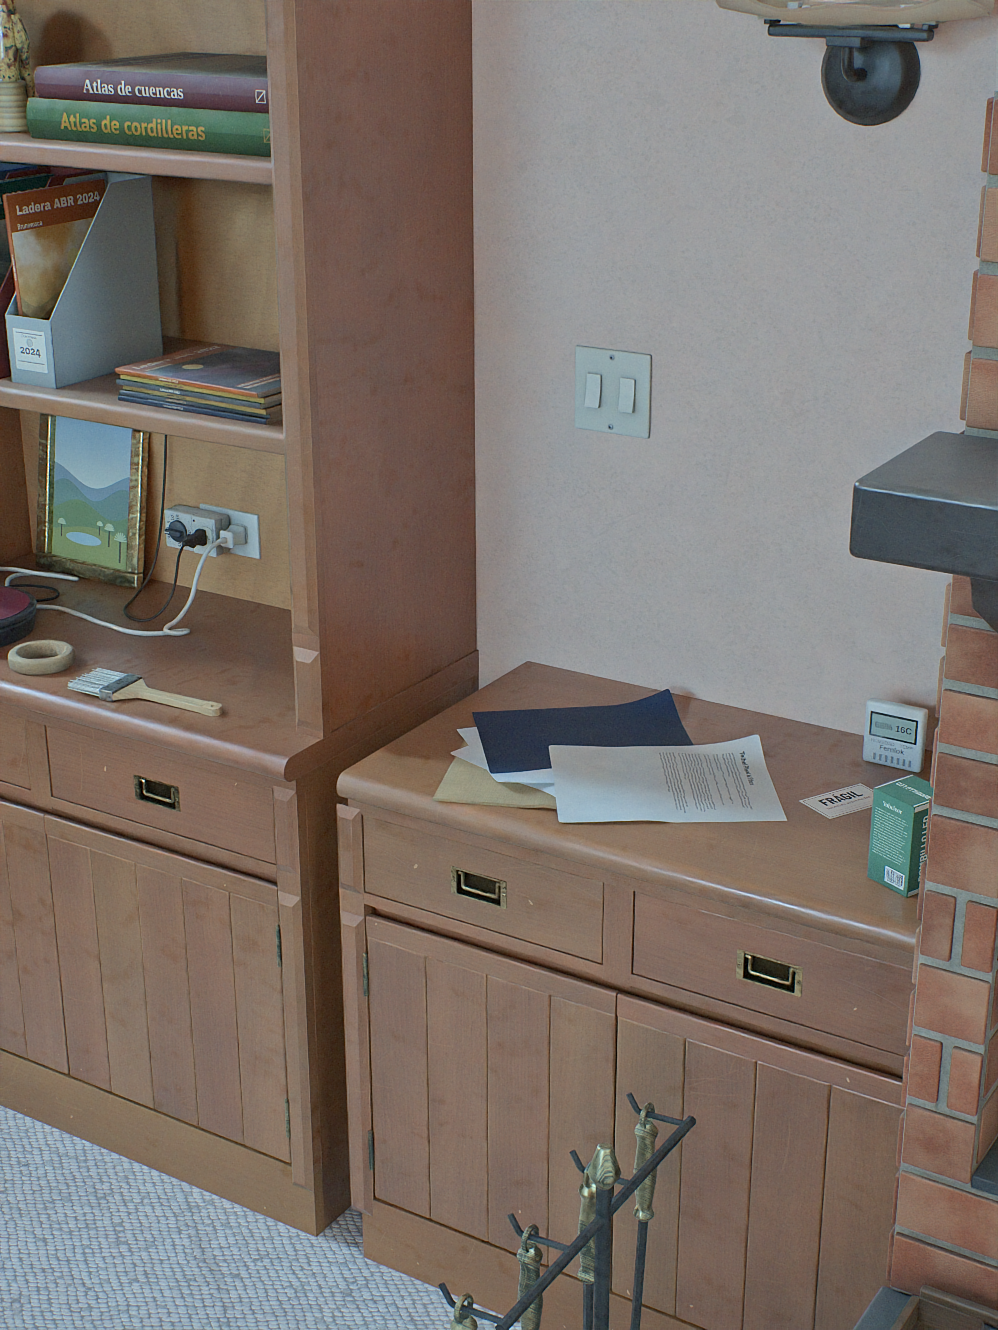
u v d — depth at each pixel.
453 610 2.848
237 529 3.072
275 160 2.348
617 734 2.618
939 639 2.520
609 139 2.546
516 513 2.811
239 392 2.538
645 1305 2.553
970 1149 2.027
